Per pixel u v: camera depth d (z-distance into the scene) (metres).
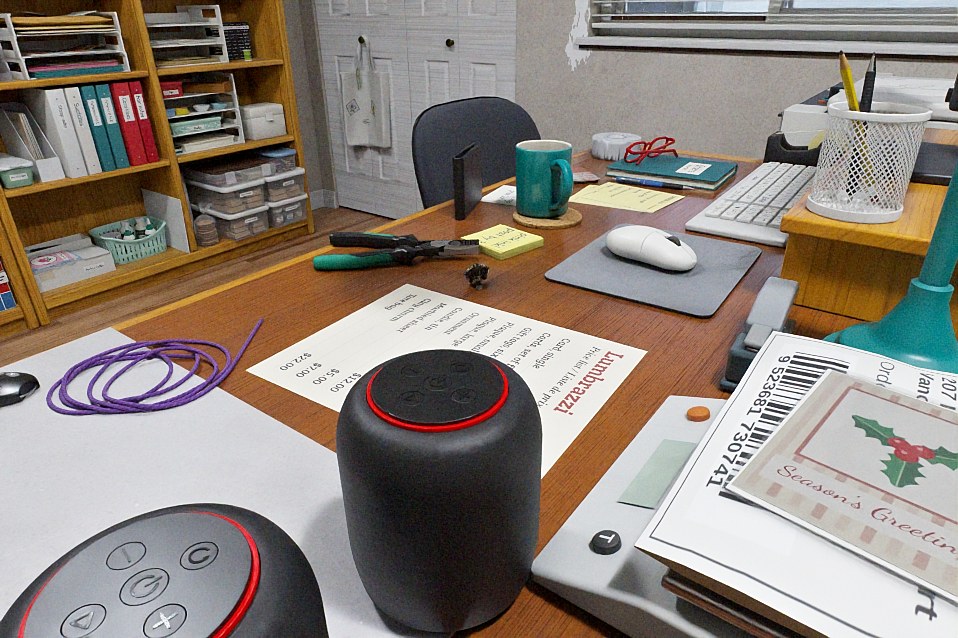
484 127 1.219
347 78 2.945
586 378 0.517
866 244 0.567
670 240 0.709
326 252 0.787
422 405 0.274
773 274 0.709
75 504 0.388
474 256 0.770
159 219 2.621
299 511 0.381
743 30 2.037
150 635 0.175
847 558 0.258
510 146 1.270
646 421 0.463
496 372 0.298
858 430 0.329
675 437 0.409
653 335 0.583
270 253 2.856
